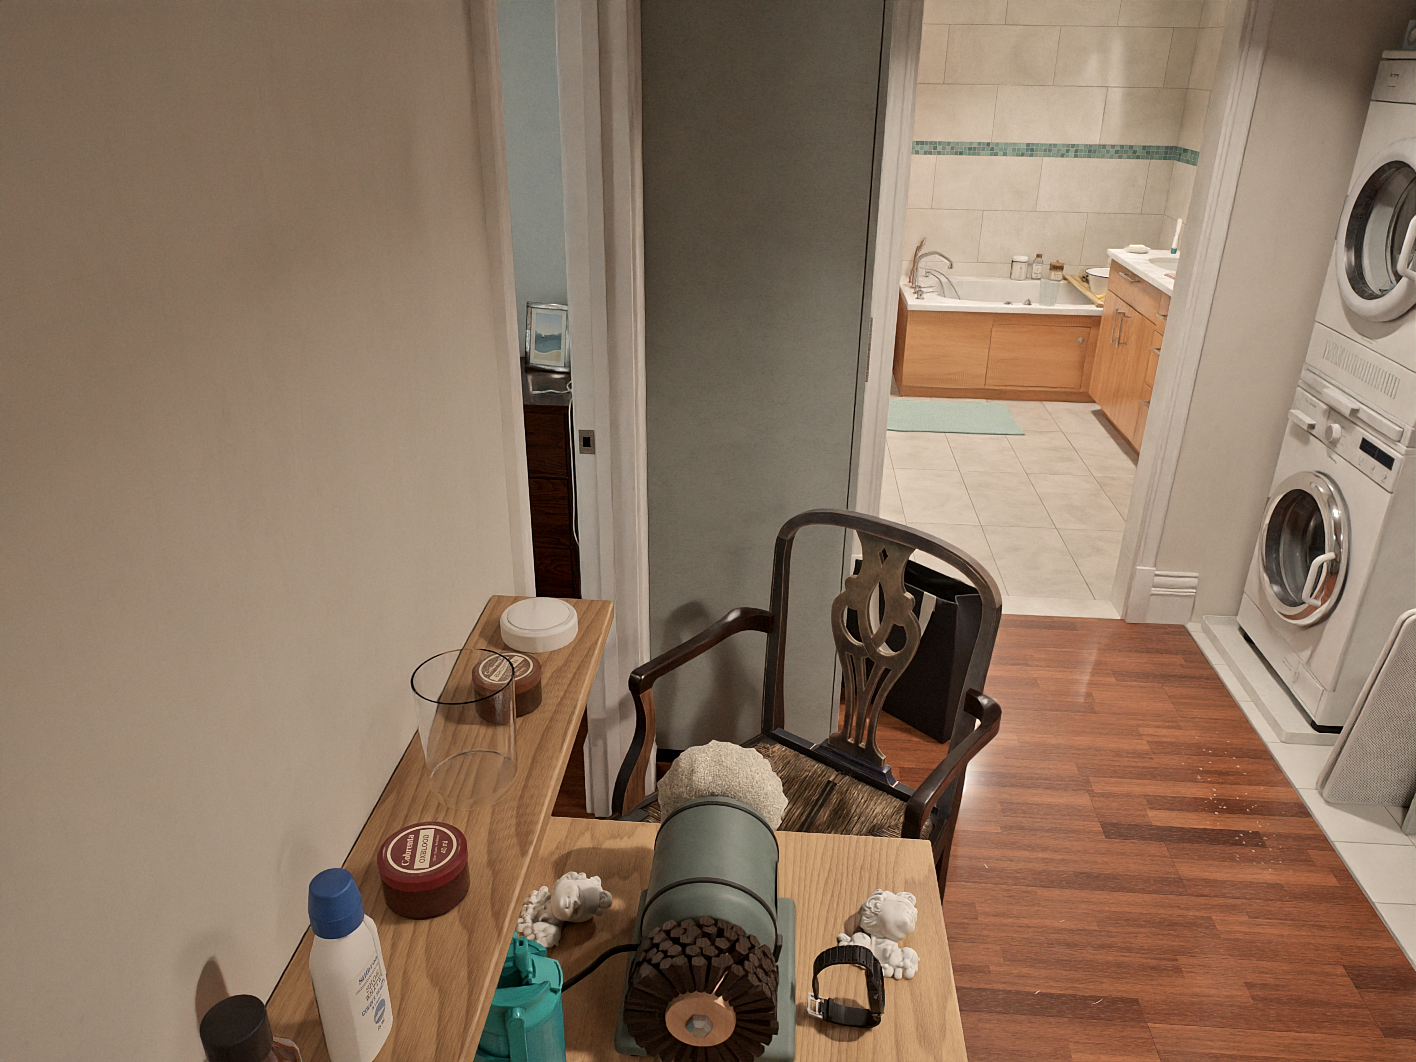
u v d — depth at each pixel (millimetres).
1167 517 3321
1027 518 4241
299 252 623
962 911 2295
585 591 2294
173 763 512
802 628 2489
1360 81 2742
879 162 2026
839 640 2003
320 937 540
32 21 393
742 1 1922
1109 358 5143
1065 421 5366
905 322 5611
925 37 5630
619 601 2298
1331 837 2515
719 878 918
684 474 2343
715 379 2241
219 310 537
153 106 472
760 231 2099
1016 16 5549
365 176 716
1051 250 6055
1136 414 4721
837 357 2198
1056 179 5886
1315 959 2173
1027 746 2846
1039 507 4345
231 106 539
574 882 1109
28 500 404
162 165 481
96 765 452
